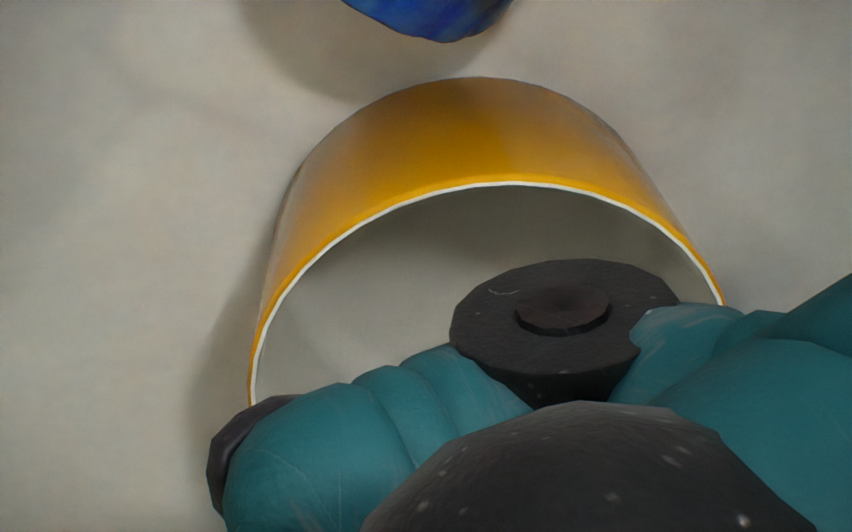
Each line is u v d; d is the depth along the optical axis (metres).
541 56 0.302
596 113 0.308
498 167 0.268
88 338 0.324
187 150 0.305
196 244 0.316
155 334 0.325
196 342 0.327
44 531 0.348
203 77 0.298
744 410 0.071
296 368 0.312
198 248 0.316
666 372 0.110
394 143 0.283
